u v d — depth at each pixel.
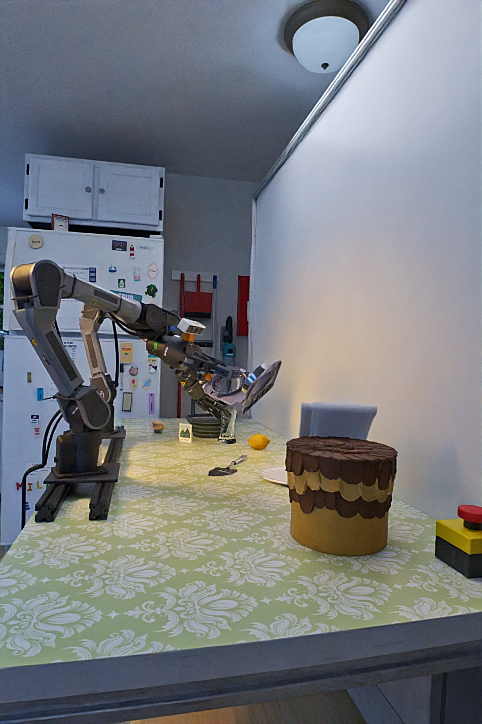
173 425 1.777
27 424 2.095
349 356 1.103
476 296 0.686
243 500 0.848
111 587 0.510
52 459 2.122
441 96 0.773
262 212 1.942
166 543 0.639
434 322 0.785
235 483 0.964
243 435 1.586
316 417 0.754
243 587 0.520
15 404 2.082
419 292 0.830
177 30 1.683
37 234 2.088
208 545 0.637
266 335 1.833
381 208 0.969
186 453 1.257
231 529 0.700
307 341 1.383
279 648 0.424
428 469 0.790
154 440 1.441
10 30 1.689
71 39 1.740
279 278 1.680
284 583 0.532
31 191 2.310
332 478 0.604
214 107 2.214
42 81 2.019
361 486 0.600
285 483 0.934
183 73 1.948
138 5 1.560
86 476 0.855
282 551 0.623
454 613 0.471
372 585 0.531
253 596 0.500
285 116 2.279
